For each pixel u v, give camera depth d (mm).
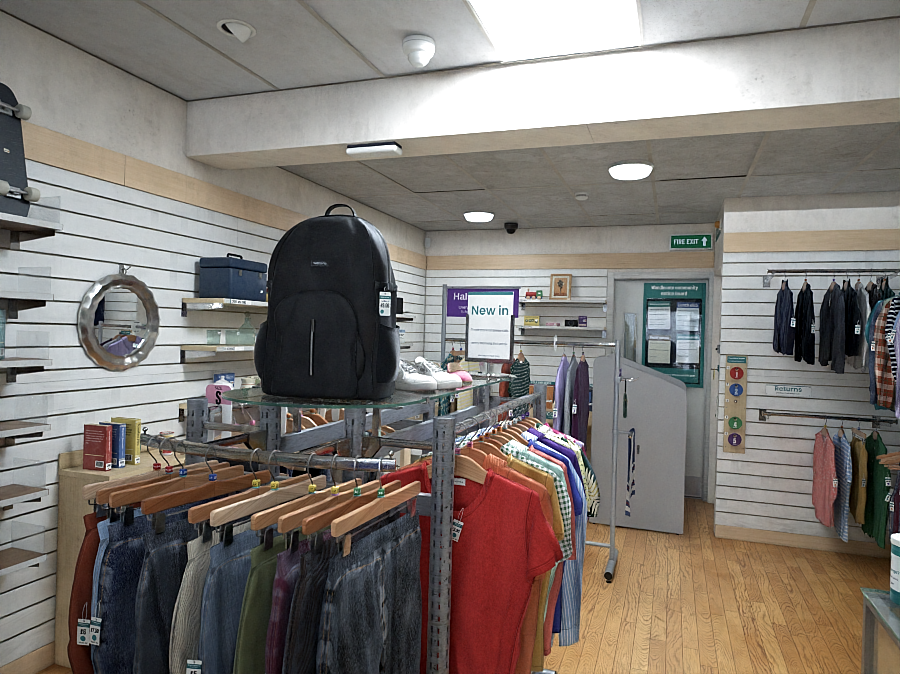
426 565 1675
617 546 4523
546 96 2794
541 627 1798
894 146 3450
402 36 2627
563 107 2768
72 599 1357
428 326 6766
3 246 2513
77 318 2834
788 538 4627
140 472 2819
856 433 4260
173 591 1333
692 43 2594
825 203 4584
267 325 1683
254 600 1202
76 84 2818
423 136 2987
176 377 3411
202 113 3416
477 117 2899
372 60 2869
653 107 2643
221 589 1237
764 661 2958
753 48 2518
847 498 4070
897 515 3718
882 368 3639
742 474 4748
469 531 1640
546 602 1945
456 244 6686
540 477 1795
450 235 6709
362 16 2468
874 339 3677
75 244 2815
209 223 3637
